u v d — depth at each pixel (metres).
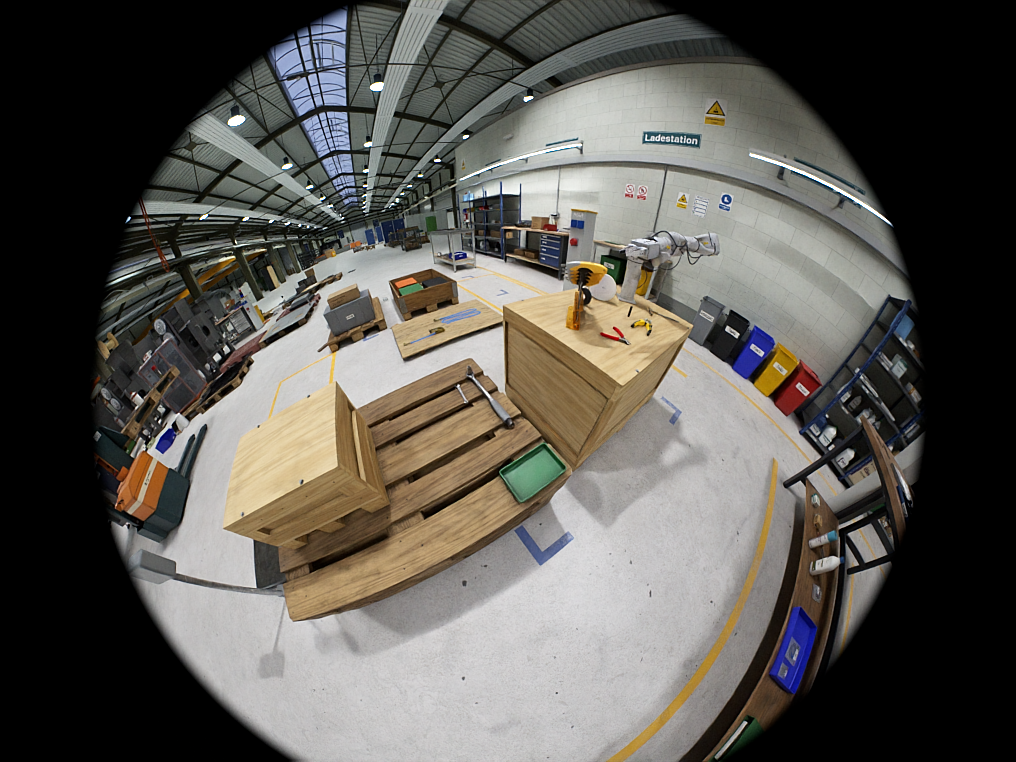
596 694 0.325
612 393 0.643
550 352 0.838
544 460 0.715
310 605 0.304
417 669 0.416
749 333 1.665
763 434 1.156
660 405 1.442
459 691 0.363
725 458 1.068
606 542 0.840
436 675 0.409
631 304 1.078
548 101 1.688
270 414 1.354
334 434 0.433
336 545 0.467
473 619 0.616
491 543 0.866
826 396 0.821
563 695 0.345
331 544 0.465
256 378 1.787
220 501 0.668
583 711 0.270
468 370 0.982
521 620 0.616
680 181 1.412
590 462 1.153
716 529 0.761
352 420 0.635
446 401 0.909
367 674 0.339
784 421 1.224
